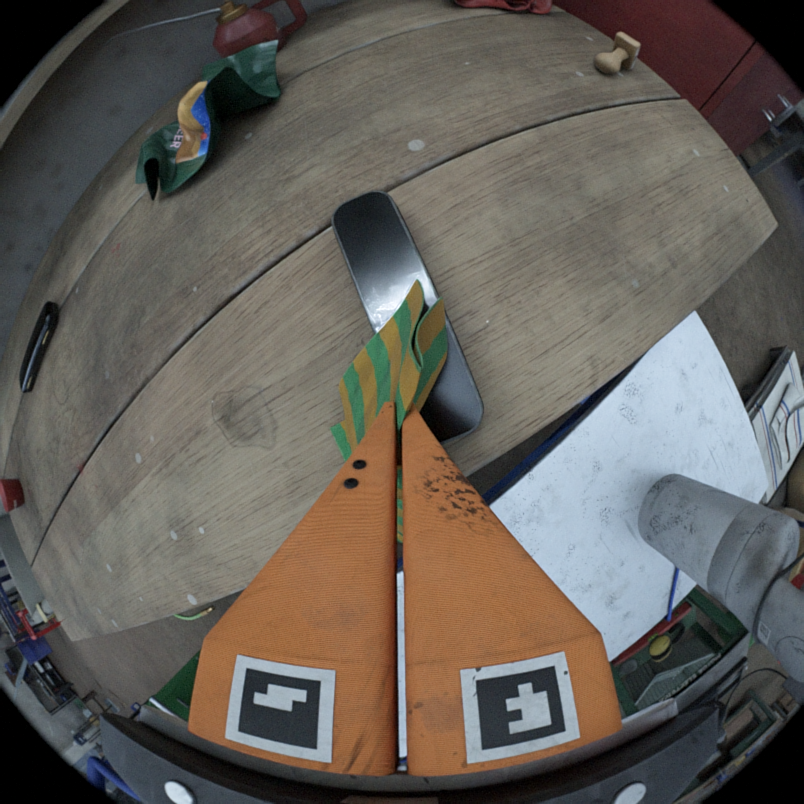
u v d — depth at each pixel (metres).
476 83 0.221
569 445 0.321
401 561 0.374
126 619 0.280
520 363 0.227
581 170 0.216
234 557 0.253
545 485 0.324
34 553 0.323
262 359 0.245
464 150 0.229
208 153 0.225
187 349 0.252
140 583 0.270
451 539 0.067
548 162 0.219
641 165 0.209
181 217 0.252
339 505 0.076
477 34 0.217
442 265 0.230
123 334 0.261
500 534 0.067
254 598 0.053
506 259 0.226
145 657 1.344
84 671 1.628
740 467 0.294
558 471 0.323
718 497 0.209
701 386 0.302
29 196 0.180
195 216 0.250
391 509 0.077
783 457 0.760
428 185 0.229
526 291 0.225
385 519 0.073
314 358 0.240
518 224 0.224
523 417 0.228
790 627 0.052
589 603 0.321
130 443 0.263
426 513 0.074
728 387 0.296
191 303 0.251
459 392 0.205
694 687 0.424
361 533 0.069
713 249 0.204
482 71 0.220
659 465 0.310
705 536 0.193
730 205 0.196
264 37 0.202
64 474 0.283
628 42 0.144
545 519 0.325
